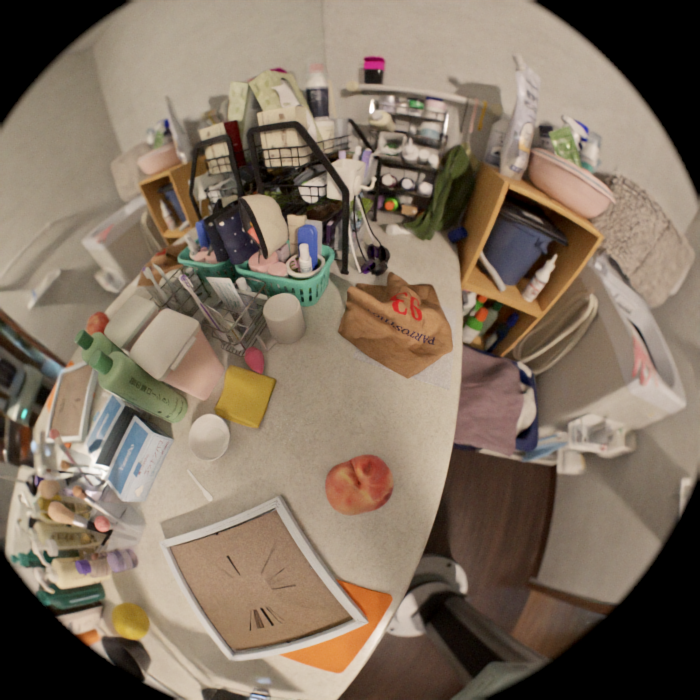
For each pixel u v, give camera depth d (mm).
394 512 262
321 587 185
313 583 189
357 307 467
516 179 386
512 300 573
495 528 668
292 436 340
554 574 301
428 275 563
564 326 594
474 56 218
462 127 449
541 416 610
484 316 745
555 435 564
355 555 225
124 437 263
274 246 458
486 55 196
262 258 472
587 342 449
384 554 223
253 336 459
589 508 373
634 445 269
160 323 292
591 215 272
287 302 412
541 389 664
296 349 437
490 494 784
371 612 159
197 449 304
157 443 284
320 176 432
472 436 596
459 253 702
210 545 213
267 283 468
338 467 258
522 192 330
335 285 542
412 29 210
